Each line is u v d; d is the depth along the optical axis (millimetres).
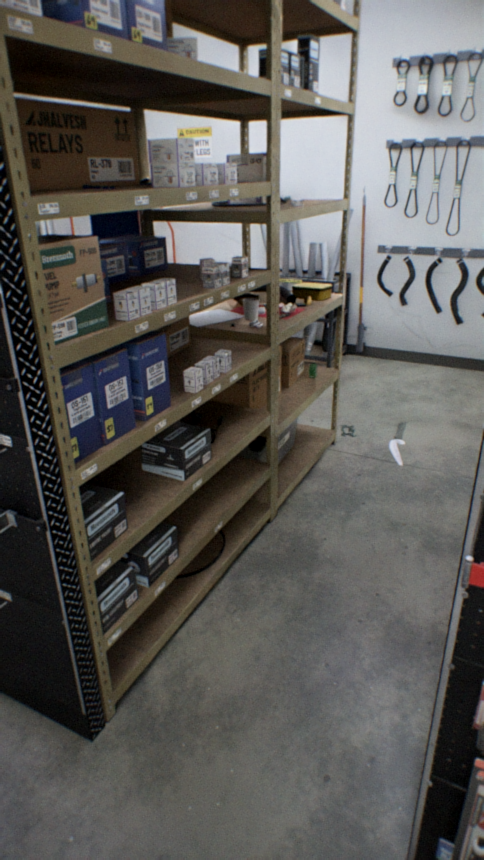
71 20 1180
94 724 1636
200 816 1450
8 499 1364
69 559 1406
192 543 2020
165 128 5003
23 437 1242
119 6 1256
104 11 1219
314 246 4537
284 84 1990
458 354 4567
